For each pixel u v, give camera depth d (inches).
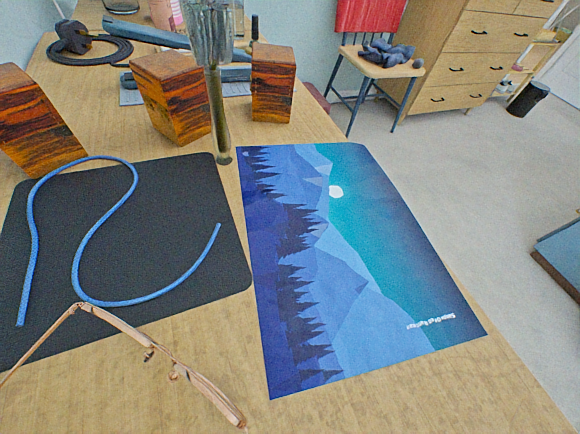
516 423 7.32
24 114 8.87
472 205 57.15
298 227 10.62
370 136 68.67
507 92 92.53
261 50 12.78
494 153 72.32
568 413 33.62
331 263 9.79
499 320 40.80
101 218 9.42
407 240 10.97
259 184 11.83
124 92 14.82
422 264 10.32
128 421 6.25
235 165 12.43
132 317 7.67
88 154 11.58
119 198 10.27
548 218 58.09
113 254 8.80
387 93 74.36
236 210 10.76
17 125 8.88
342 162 13.64
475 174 64.66
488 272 46.38
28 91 8.62
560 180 68.68
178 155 12.33
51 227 9.09
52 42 17.77
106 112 13.64
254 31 18.83
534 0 54.29
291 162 13.08
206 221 10.16
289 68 12.54
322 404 7.03
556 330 41.01
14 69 8.92
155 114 12.09
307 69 65.37
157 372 6.96
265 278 9.06
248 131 14.25
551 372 36.74
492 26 55.85
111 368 6.87
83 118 13.09
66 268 8.28
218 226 9.92
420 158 65.58
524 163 71.35
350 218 11.31
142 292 8.16
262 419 6.65
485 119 85.03
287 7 52.20
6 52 14.68
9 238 8.62
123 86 14.85
